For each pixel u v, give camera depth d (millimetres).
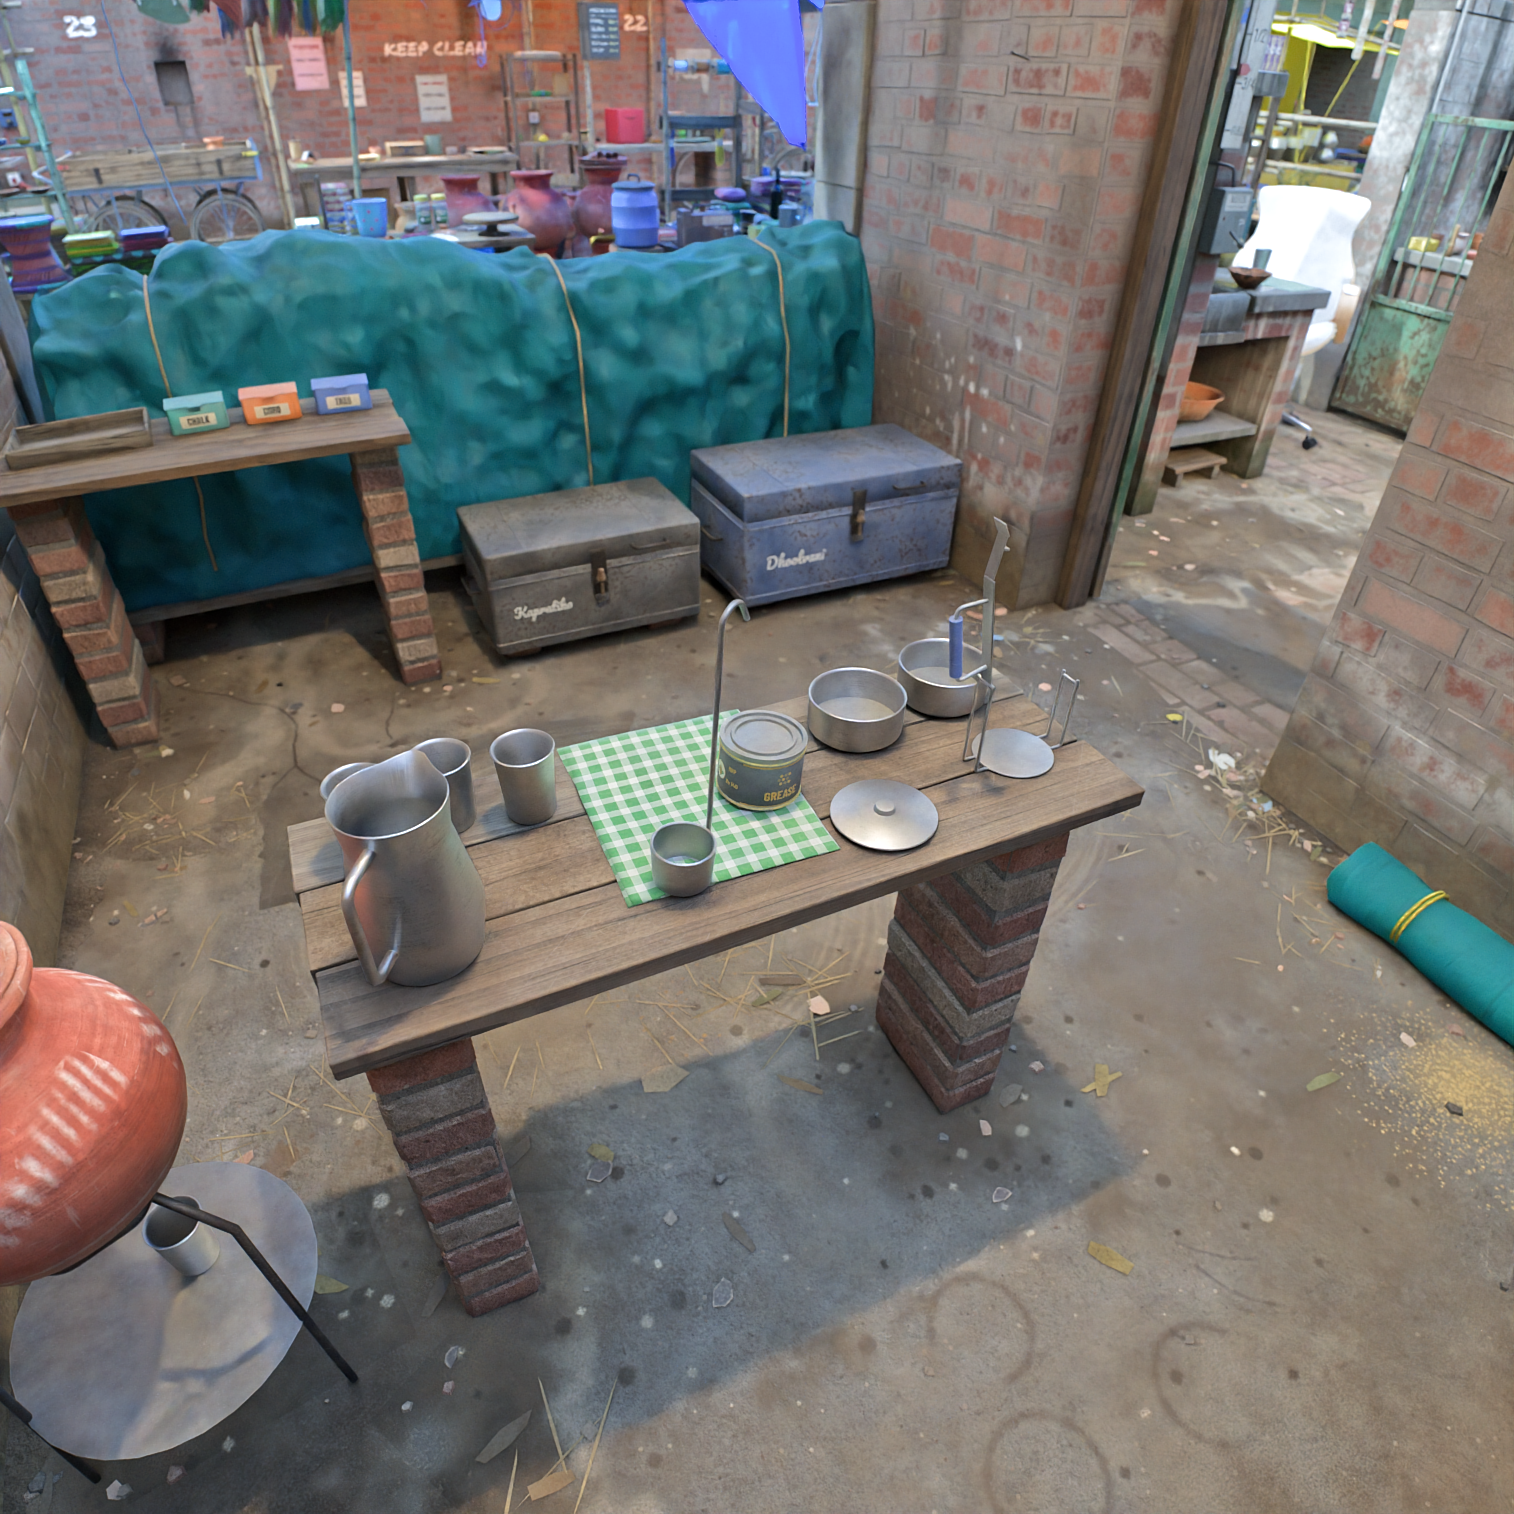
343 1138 1542
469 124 9128
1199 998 1808
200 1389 1047
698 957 958
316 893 988
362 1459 1173
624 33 9230
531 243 4148
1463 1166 1519
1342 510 3853
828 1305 1349
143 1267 1156
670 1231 1434
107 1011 888
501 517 2669
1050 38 2303
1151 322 2545
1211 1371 1274
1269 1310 1340
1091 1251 1412
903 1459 1191
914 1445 1204
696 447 3081
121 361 2281
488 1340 1299
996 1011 1457
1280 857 2134
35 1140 781
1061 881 2063
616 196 4347
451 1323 1316
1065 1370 1278
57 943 1847
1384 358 4593
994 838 1078
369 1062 841
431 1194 1108
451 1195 1120
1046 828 1104
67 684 2352
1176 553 3448
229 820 2171
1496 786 1795
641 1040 1716
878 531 2941
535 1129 1567
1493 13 3946
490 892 995
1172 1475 1172
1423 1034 1738
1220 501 3880
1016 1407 1241
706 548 3043
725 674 2714
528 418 2816
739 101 6090
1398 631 1911
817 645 2854
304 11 4679
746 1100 1621
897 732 1204
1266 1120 1595
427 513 2806
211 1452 1168
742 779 1079
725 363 2930
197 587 2633
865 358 3208
